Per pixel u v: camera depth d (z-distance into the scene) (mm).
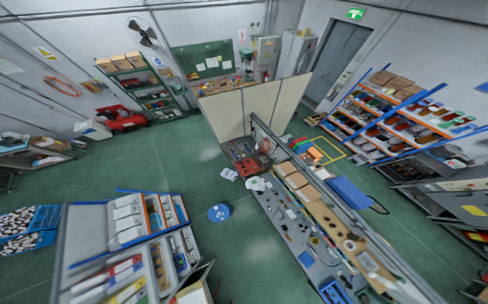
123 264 1071
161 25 2265
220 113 1758
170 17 2221
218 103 1585
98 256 1201
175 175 2915
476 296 1879
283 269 2042
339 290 1368
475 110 1757
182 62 2869
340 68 2993
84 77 2487
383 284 983
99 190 2731
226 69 3397
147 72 2806
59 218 2439
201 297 1380
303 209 1544
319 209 1318
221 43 2831
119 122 3280
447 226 2240
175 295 1390
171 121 3861
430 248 2187
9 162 2671
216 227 2358
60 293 918
